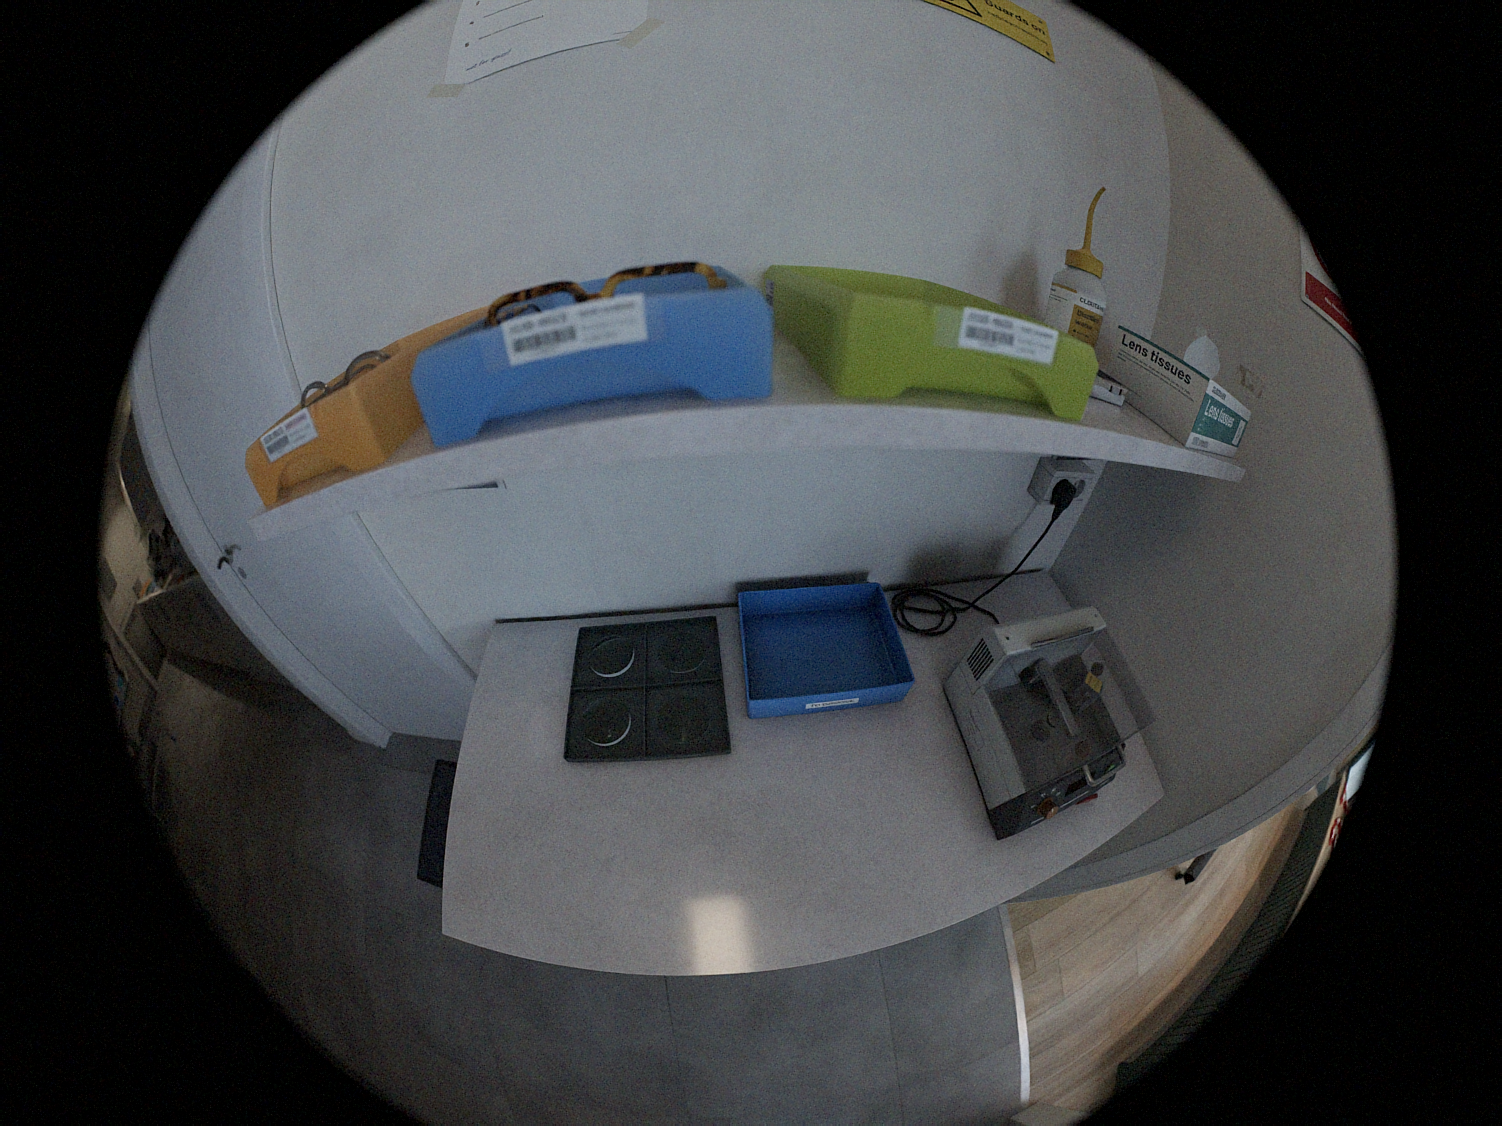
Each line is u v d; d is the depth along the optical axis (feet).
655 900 1.119
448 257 0.819
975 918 2.506
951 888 1.088
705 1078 1.406
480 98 0.405
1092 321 0.797
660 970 0.909
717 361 0.506
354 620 2.217
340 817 2.684
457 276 0.880
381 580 1.663
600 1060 1.434
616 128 0.652
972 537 2.046
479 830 1.222
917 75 0.499
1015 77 0.377
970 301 0.837
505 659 1.868
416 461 0.490
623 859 1.229
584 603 2.064
